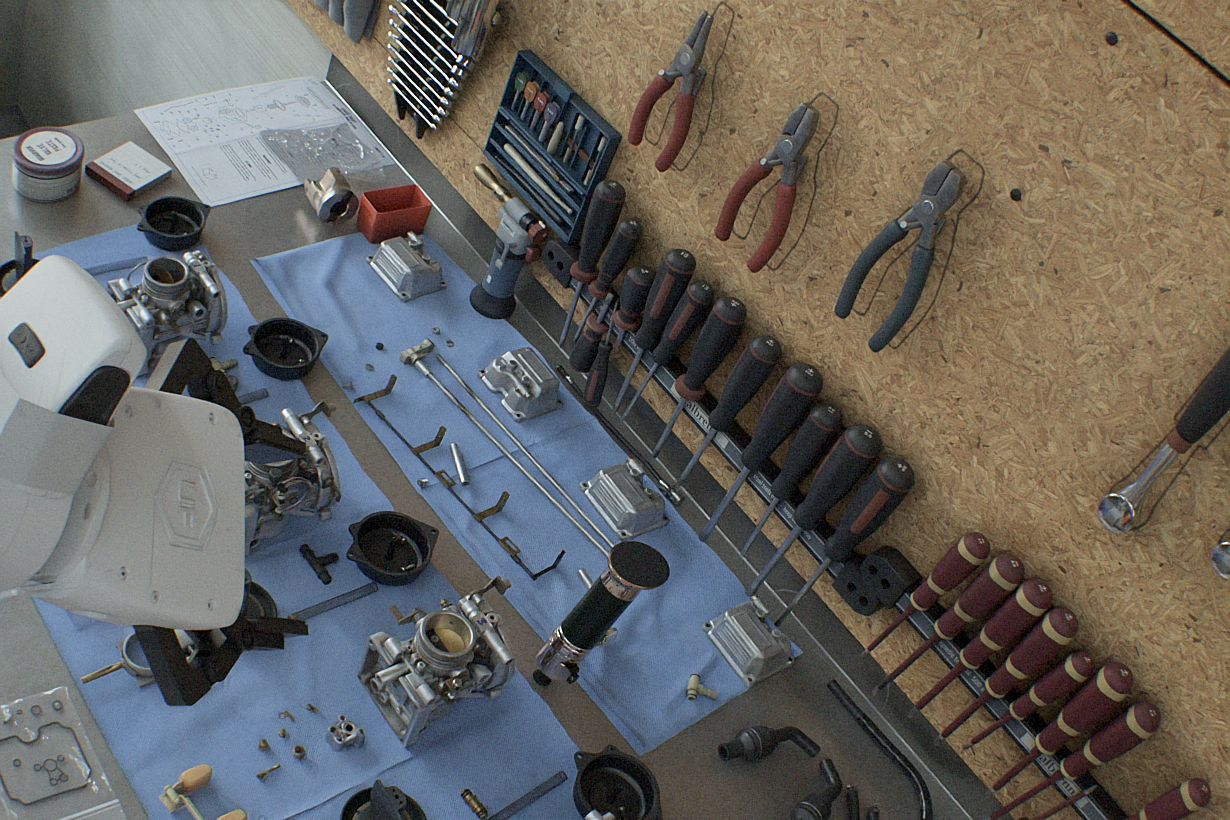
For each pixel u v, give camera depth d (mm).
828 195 1091
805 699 1220
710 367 1216
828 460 1126
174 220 1351
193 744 971
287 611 1092
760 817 1109
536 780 1062
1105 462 958
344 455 1236
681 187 1219
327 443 1128
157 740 961
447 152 1482
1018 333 987
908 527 1128
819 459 1155
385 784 1009
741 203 1140
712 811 1097
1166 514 927
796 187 1115
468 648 1012
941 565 1063
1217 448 879
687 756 1130
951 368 1046
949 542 1097
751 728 1143
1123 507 925
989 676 1078
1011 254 972
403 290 1417
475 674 1038
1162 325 889
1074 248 927
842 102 1050
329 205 1439
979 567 1079
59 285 439
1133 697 990
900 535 1137
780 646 1220
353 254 1443
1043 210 938
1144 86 843
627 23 1208
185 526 519
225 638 561
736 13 1105
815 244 1118
